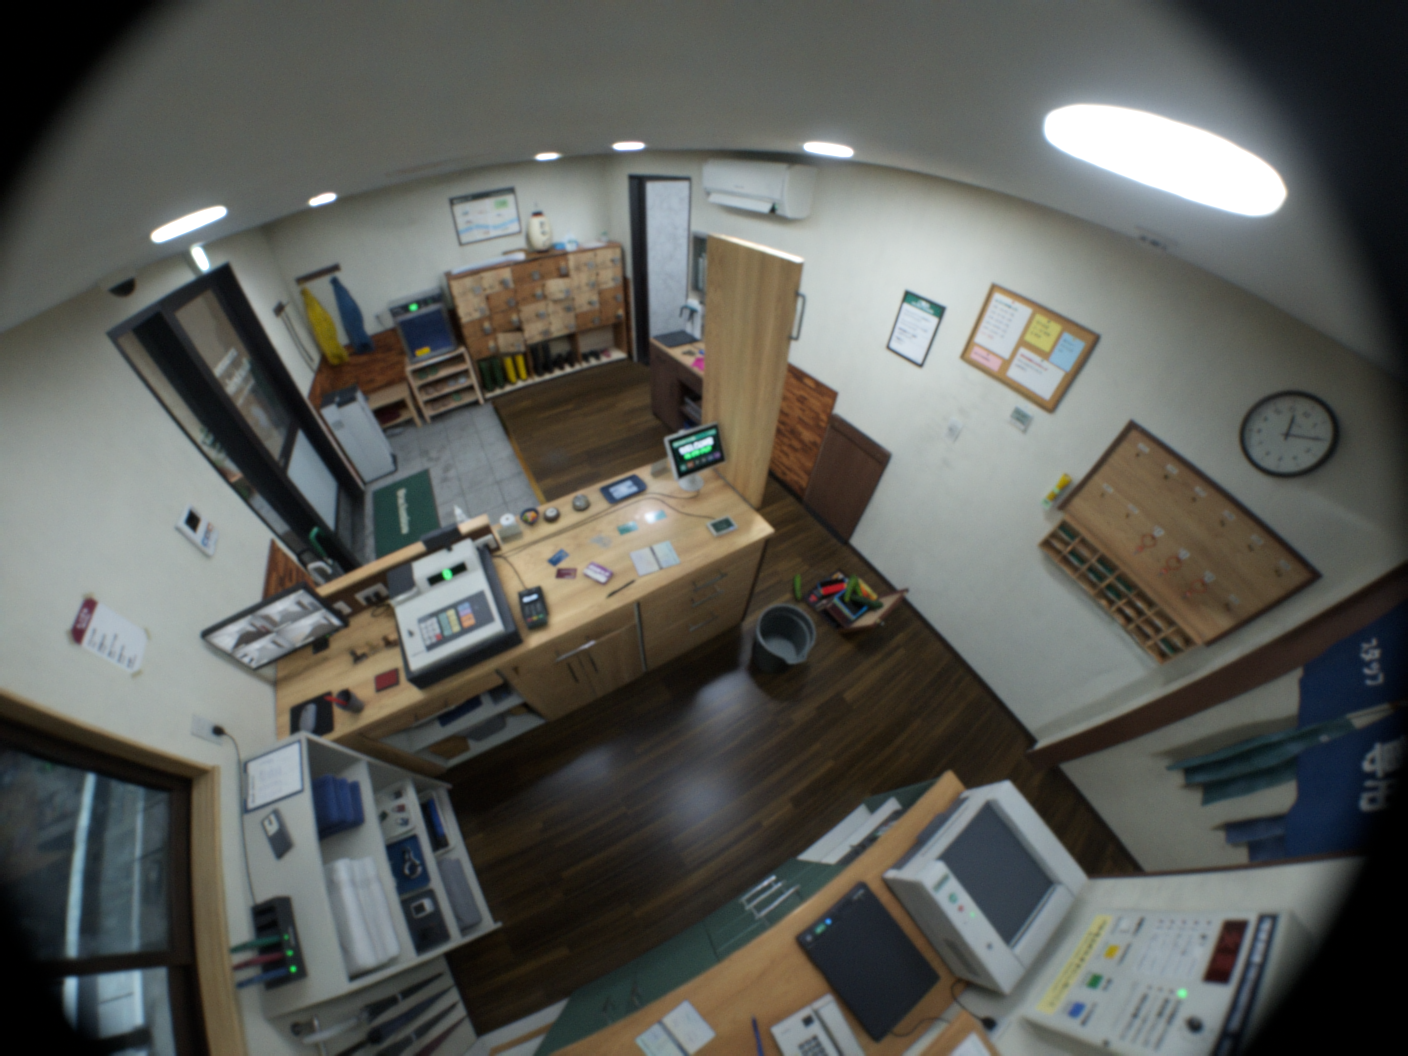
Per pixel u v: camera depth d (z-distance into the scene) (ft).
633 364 14.985
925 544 7.159
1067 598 4.890
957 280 4.570
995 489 5.463
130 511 2.509
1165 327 2.665
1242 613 2.682
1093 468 3.955
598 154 10.029
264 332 6.416
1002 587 5.922
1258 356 1.974
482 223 9.997
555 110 1.206
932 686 7.029
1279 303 1.408
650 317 13.817
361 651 4.335
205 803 2.316
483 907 4.564
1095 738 4.606
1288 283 0.746
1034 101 0.426
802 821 5.671
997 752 6.105
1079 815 5.151
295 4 0.173
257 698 3.586
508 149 3.380
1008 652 6.166
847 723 6.673
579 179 10.381
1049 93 0.367
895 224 4.892
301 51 0.264
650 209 10.861
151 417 2.993
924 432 6.244
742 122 1.724
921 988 2.307
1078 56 0.231
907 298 5.375
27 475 1.463
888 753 6.287
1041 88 0.361
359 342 10.032
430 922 3.645
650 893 5.037
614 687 6.705
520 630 4.608
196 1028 1.233
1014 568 5.606
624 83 0.818
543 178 9.877
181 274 3.719
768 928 2.908
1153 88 0.216
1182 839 3.560
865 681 7.165
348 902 2.569
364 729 3.828
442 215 9.264
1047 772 5.742
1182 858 3.547
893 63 0.458
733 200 6.631
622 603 4.863
